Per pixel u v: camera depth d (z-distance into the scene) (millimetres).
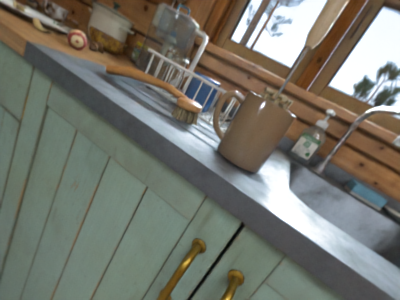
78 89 310
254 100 297
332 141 707
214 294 280
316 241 209
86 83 302
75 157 365
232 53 856
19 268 482
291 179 659
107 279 367
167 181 290
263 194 253
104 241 360
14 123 419
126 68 415
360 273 195
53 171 394
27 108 397
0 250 498
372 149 667
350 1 665
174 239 301
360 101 708
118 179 331
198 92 492
